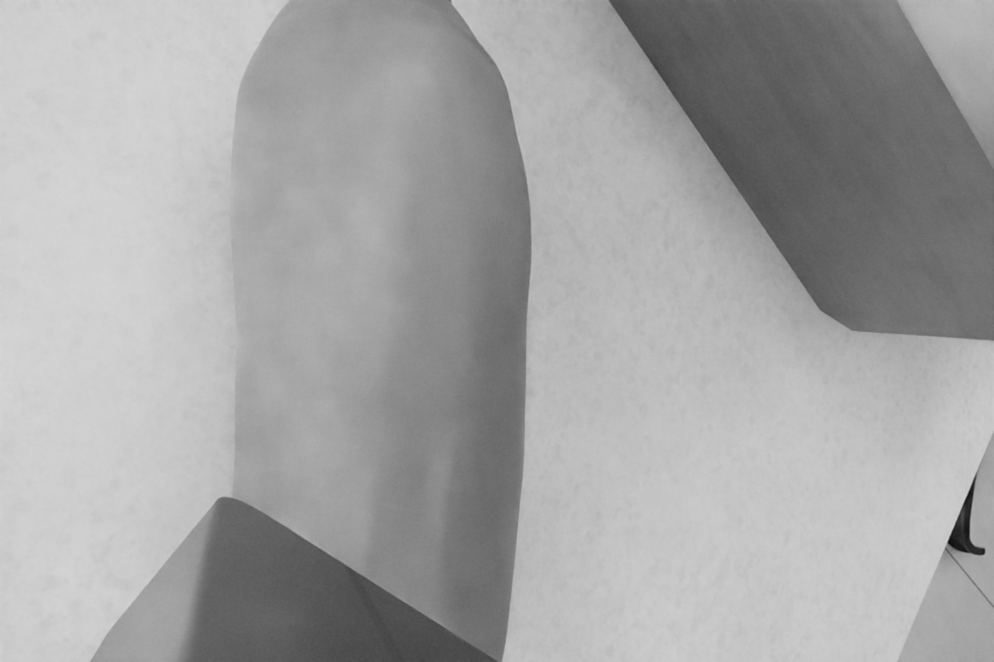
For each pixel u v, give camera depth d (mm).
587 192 205
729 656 223
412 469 124
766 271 236
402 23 128
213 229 160
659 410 214
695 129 224
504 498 137
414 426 124
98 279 149
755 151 216
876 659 254
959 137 174
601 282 206
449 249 125
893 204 199
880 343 260
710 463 222
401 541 124
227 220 161
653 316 214
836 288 235
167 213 156
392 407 123
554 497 197
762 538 231
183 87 158
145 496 152
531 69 198
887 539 259
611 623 204
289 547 58
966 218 188
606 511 204
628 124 212
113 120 152
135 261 153
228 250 161
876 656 254
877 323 239
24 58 145
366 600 60
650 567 211
